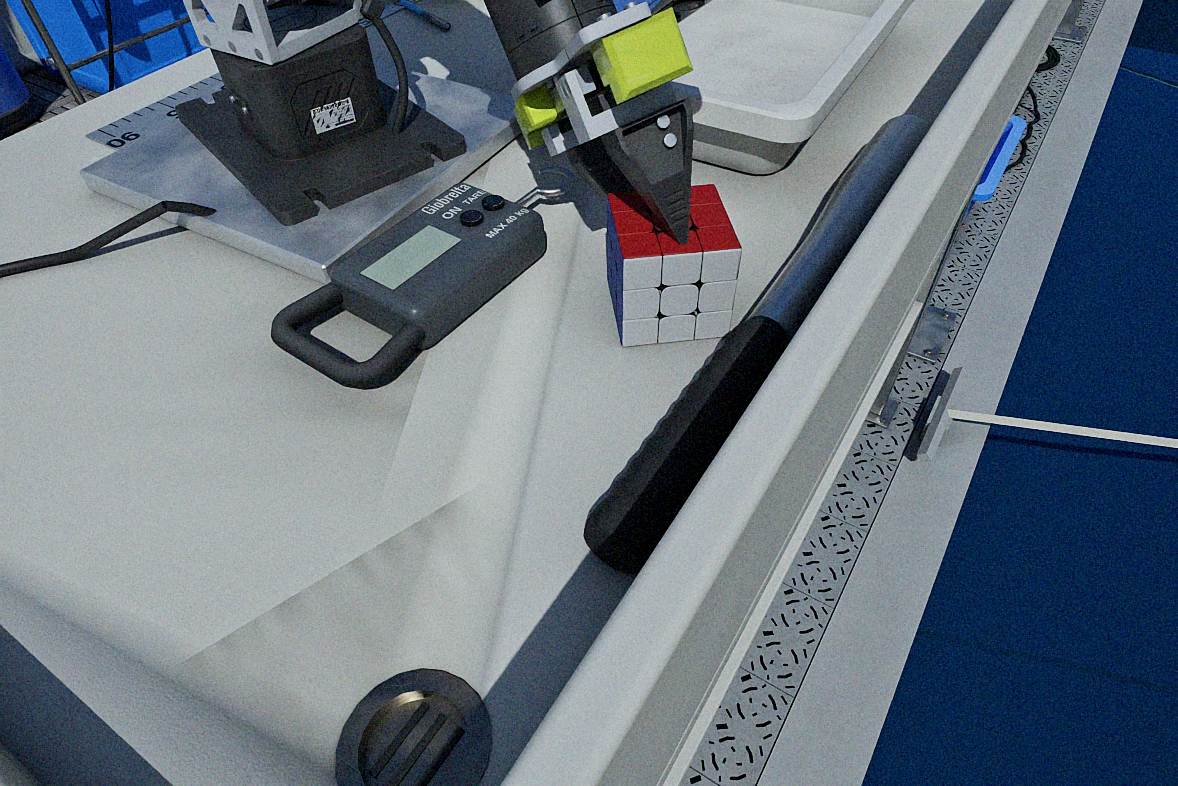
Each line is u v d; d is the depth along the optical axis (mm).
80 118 561
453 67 604
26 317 404
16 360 381
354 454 333
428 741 254
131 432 346
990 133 411
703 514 178
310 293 381
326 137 465
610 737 144
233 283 420
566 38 315
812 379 207
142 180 467
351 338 386
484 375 365
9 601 288
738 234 438
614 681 151
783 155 464
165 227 460
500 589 286
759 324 340
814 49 602
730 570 185
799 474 240
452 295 371
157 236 453
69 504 319
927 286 1240
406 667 266
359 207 440
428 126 486
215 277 424
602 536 274
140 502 319
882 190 411
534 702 257
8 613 285
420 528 306
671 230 334
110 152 525
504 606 281
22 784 221
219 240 442
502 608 281
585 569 291
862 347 256
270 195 435
